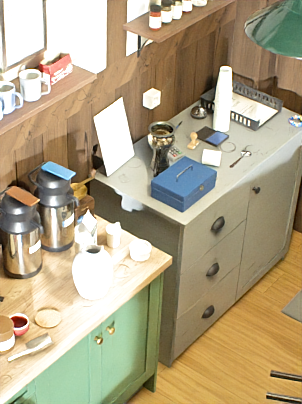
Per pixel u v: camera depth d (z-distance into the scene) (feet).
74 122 12.770
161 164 13.464
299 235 17.322
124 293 11.773
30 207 11.337
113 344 12.438
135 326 12.739
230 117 14.653
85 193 12.561
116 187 13.258
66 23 11.650
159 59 13.793
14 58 11.105
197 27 14.264
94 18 12.070
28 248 11.637
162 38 12.381
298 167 15.217
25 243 11.566
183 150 14.018
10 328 10.745
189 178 12.962
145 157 13.856
